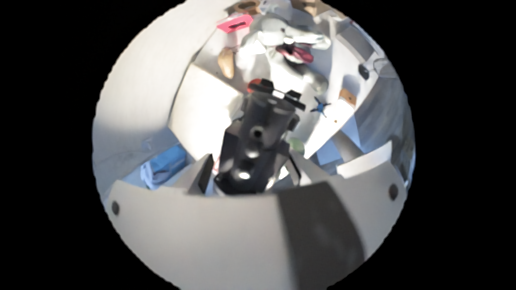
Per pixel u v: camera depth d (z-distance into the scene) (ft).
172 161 5.045
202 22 0.691
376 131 2.396
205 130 1.490
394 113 1.597
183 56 1.054
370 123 2.441
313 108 1.029
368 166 1.066
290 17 0.602
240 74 1.171
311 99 1.040
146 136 1.489
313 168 0.190
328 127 1.081
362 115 2.508
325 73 0.867
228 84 1.145
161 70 0.932
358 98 0.812
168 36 0.541
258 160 0.192
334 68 0.799
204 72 1.166
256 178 0.230
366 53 0.392
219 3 0.427
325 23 0.496
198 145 1.647
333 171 3.595
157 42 0.486
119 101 0.550
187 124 1.573
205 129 1.484
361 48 0.396
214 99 1.270
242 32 0.911
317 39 0.387
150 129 1.502
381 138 2.343
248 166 0.186
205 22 0.723
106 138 0.500
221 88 1.188
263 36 0.485
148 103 1.126
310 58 0.701
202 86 1.251
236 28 0.852
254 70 1.106
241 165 0.185
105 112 0.326
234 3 0.538
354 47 0.453
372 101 2.121
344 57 0.675
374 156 0.981
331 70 0.824
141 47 0.320
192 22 0.584
